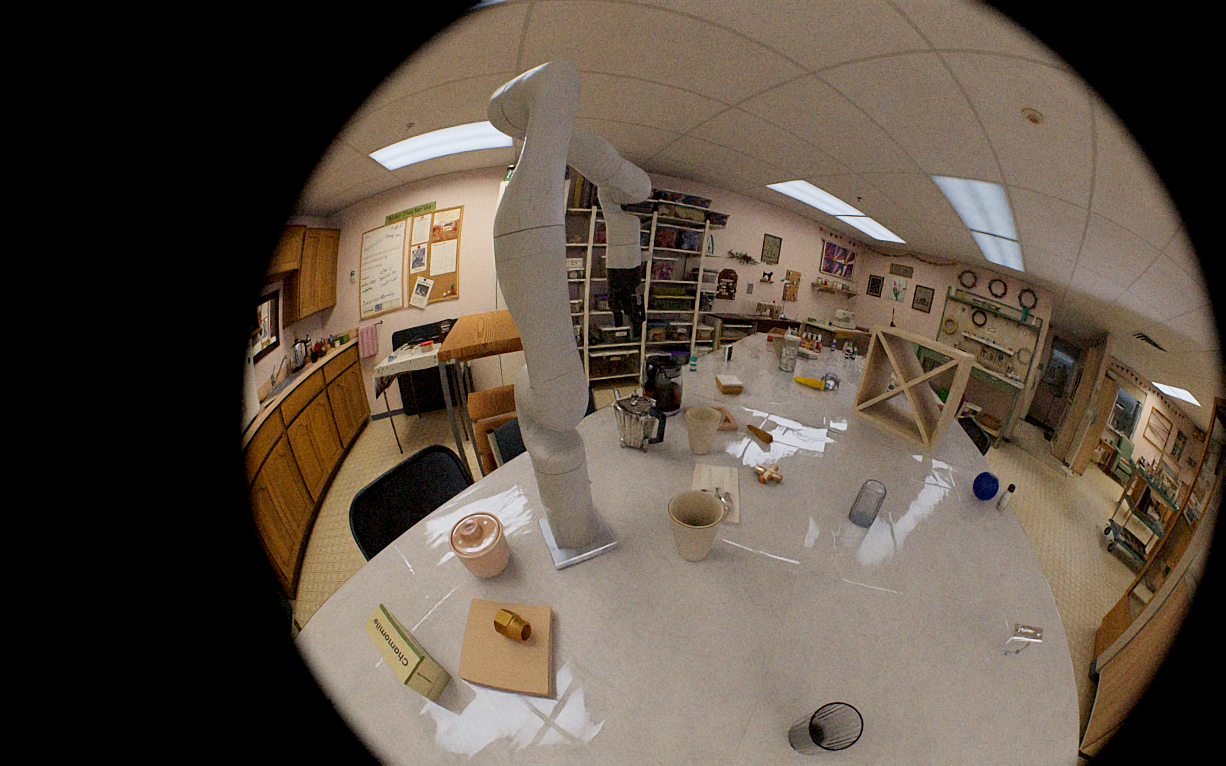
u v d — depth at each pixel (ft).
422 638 0.715
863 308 16.709
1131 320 3.636
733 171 7.579
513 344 2.928
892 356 3.680
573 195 7.016
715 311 12.135
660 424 2.393
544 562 1.493
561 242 0.918
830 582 1.700
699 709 0.944
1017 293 9.298
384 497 1.367
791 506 2.339
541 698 0.788
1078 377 10.005
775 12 1.024
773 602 1.545
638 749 0.708
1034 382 14.340
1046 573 4.042
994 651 1.080
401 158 1.798
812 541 2.015
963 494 2.700
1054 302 8.812
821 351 8.149
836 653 1.254
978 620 1.332
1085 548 4.455
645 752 0.701
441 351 2.298
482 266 6.399
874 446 3.446
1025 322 9.019
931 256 12.466
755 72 2.480
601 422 3.093
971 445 3.924
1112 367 9.613
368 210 2.433
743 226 10.930
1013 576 1.630
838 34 1.247
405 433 5.446
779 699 1.019
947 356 11.452
